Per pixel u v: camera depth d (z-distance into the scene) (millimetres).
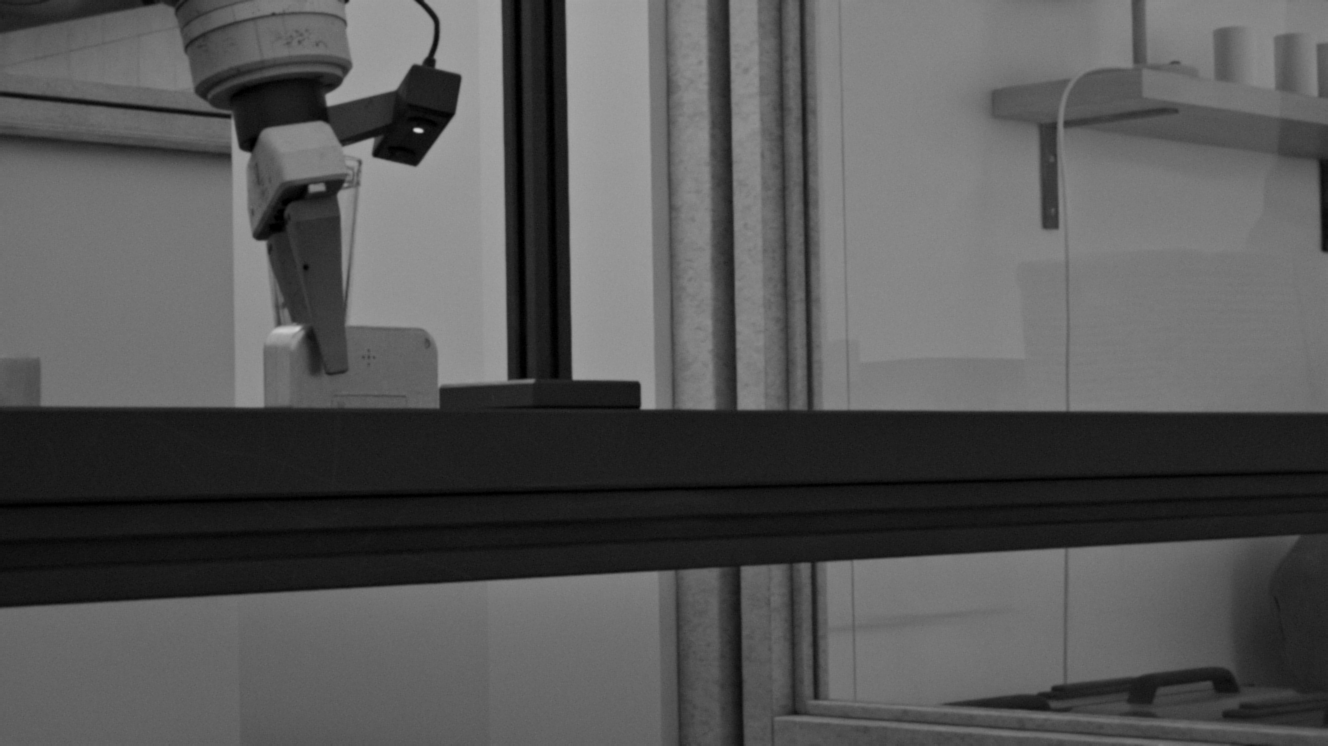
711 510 1122
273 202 1534
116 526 914
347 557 984
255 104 1550
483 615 2438
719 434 1113
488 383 1075
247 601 2690
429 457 1001
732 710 2266
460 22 2471
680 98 2298
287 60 1536
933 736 2109
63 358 5579
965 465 1229
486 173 2443
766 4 2259
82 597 903
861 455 1177
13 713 5463
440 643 2480
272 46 1533
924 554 1222
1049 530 1289
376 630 2546
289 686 2640
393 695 2527
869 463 1181
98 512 909
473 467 1016
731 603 2270
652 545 1097
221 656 5833
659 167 2301
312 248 1516
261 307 2680
